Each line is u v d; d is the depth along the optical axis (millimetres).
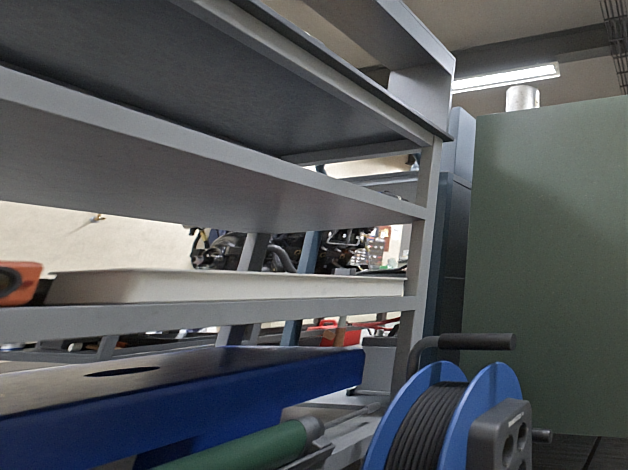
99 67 621
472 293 868
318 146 969
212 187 554
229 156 461
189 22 525
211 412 493
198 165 462
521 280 850
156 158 436
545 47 4078
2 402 393
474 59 4275
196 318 409
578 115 969
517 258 871
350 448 575
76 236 2971
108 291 383
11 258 2663
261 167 497
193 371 538
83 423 387
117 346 1762
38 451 358
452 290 1021
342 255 2976
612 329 766
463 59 4318
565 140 952
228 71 640
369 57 4393
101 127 356
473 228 928
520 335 807
